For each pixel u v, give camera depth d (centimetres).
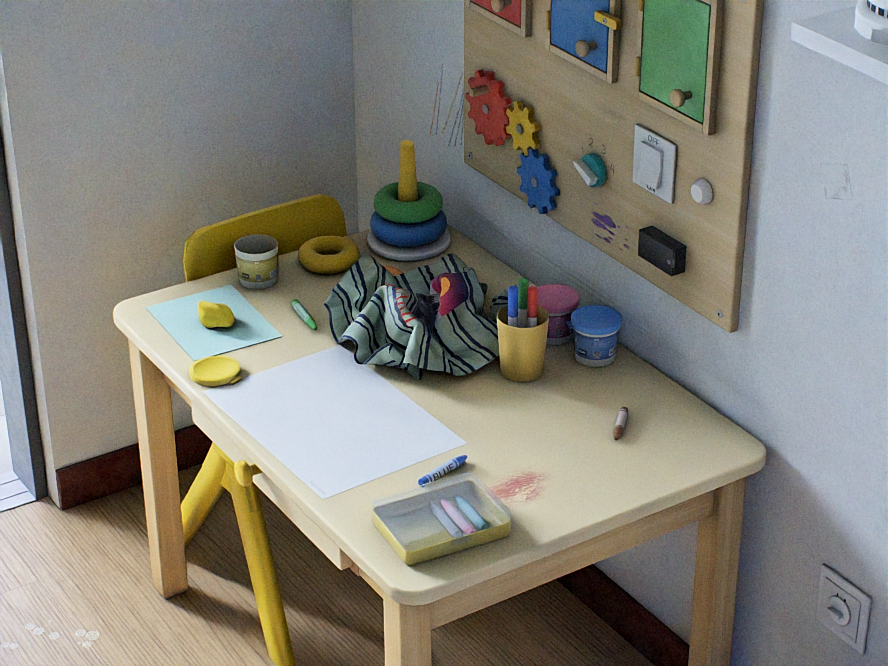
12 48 274.8
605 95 248.6
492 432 243.4
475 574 218.6
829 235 221.2
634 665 278.4
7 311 299.0
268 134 304.6
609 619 285.3
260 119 302.6
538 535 224.4
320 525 228.5
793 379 234.2
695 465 236.6
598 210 257.3
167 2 285.1
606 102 248.8
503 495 231.4
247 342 262.9
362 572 233.4
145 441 278.6
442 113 288.2
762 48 222.1
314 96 306.3
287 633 277.8
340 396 250.9
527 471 235.8
